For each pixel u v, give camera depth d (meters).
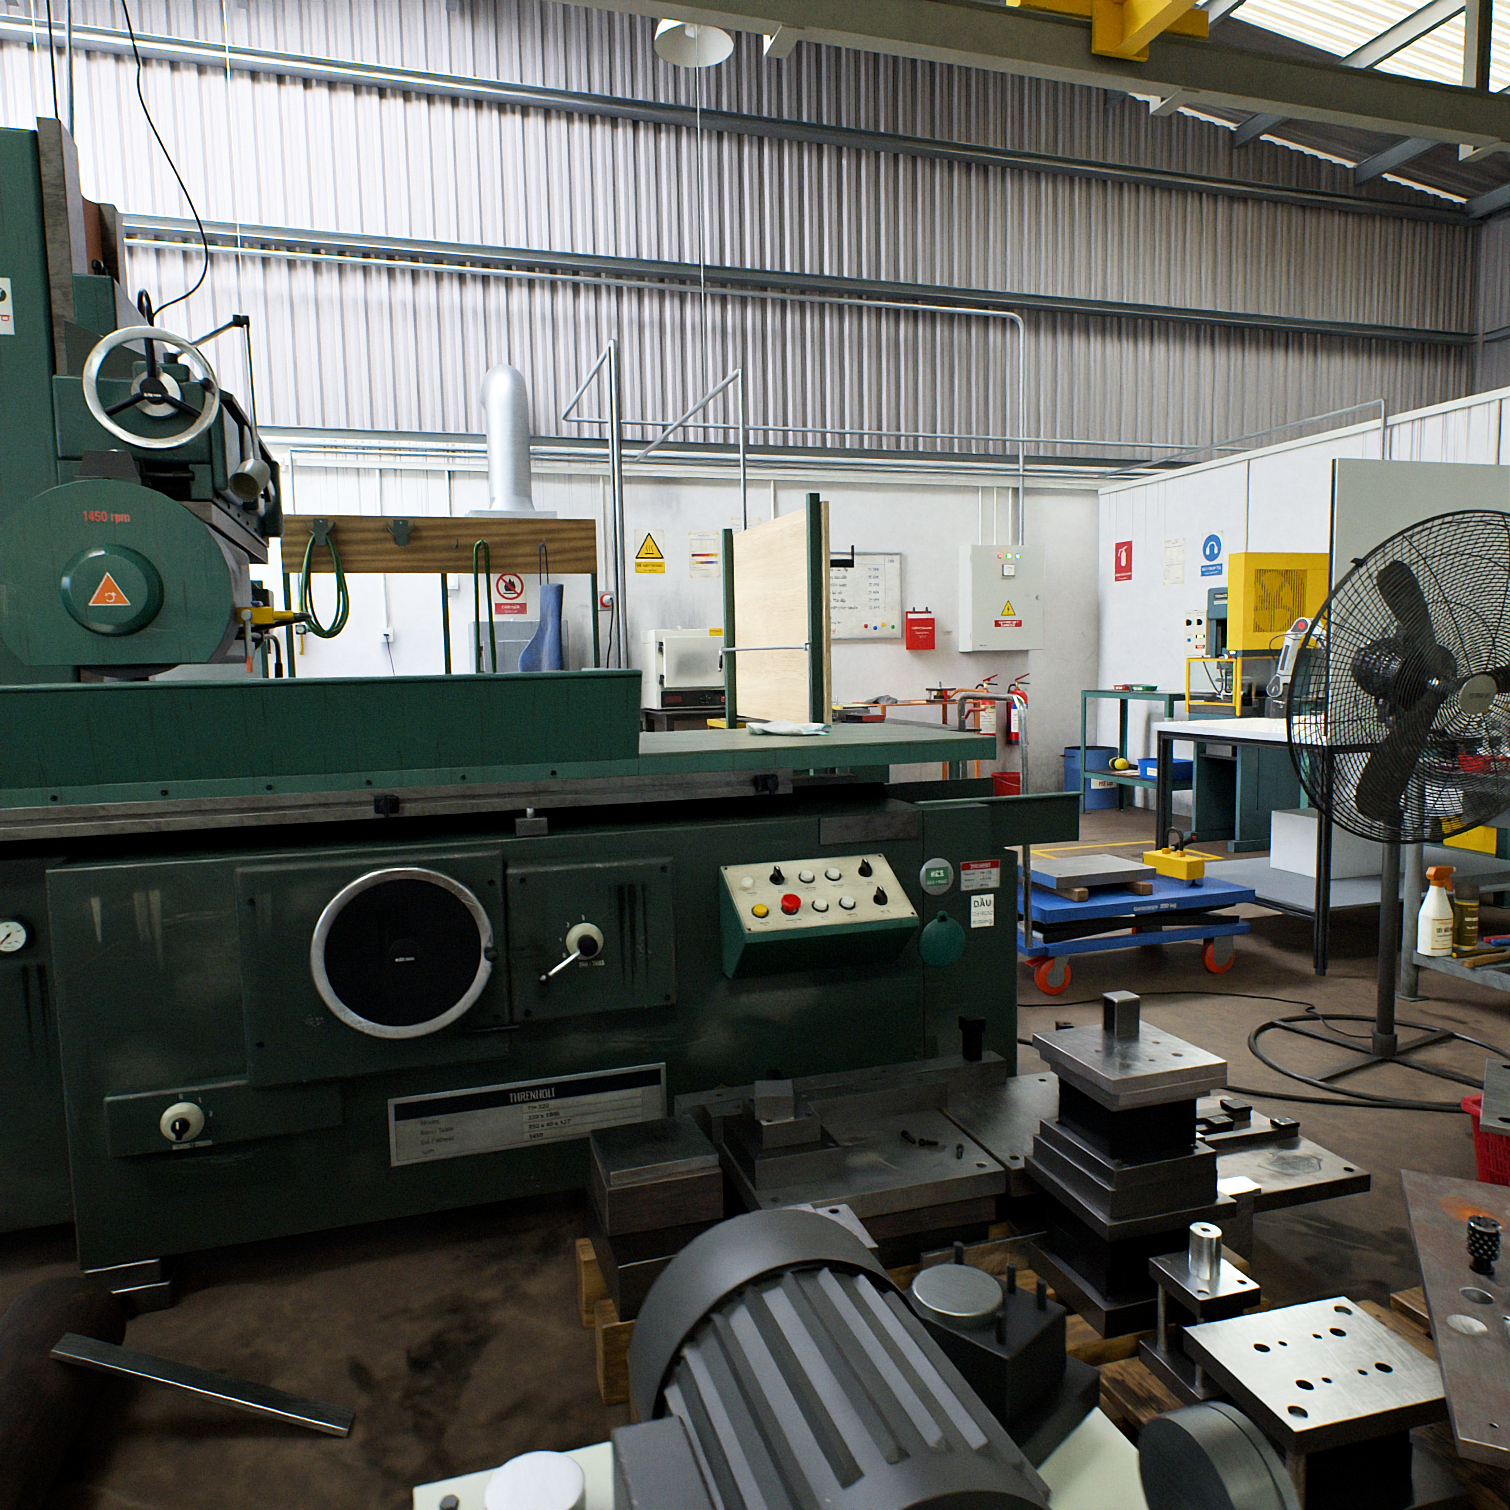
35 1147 2.036
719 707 6.833
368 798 2.015
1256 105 5.278
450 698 2.010
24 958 2.004
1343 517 3.583
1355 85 5.432
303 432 6.482
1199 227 8.305
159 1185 1.930
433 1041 1.972
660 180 7.071
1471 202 8.922
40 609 2.126
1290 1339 1.334
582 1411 1.654
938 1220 1.790
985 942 2.389
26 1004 2.010
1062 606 8.048
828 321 7.471
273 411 6.504
